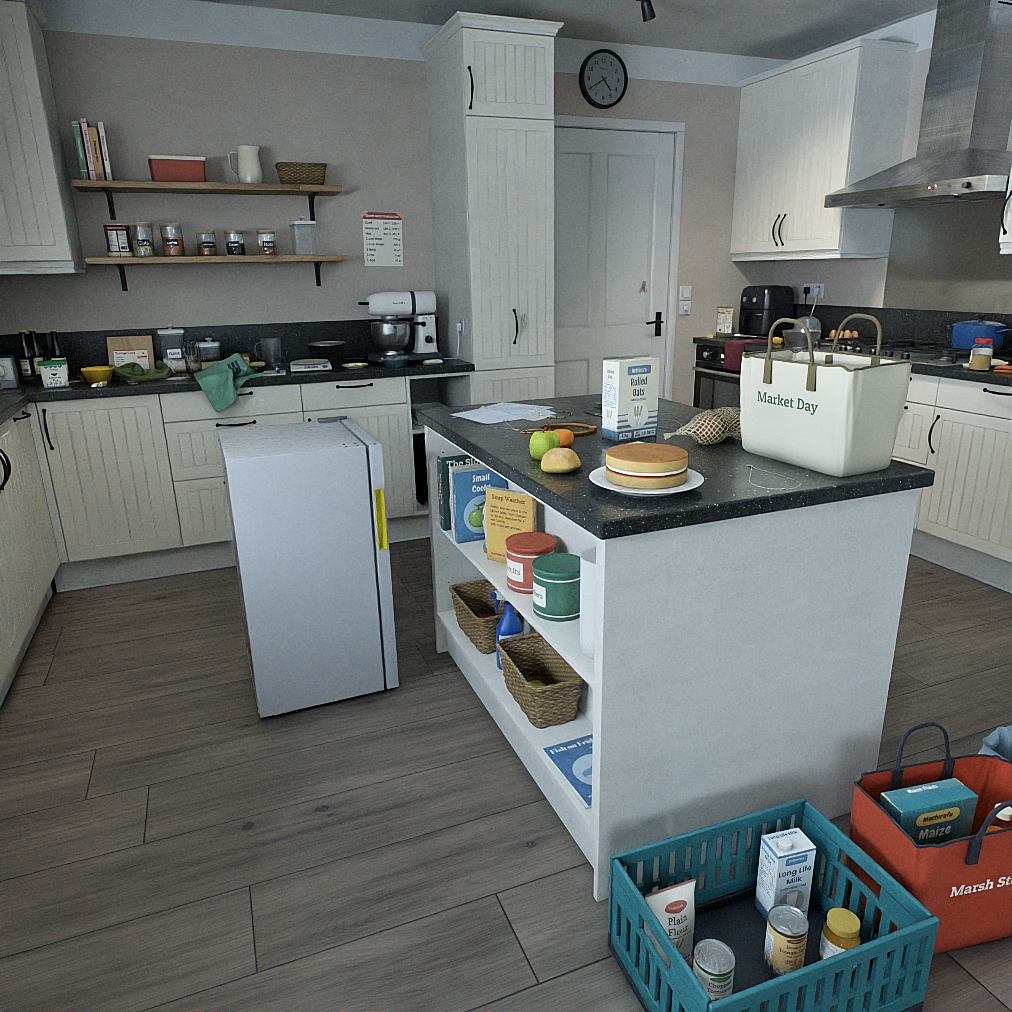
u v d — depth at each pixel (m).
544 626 1.823
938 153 3.519
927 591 3.214
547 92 3.511
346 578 2.347
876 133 3.888
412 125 3.888
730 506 1.477
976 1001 1.432
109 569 3.432
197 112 3.521
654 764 1.621
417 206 4.008
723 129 4.552
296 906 1.677
